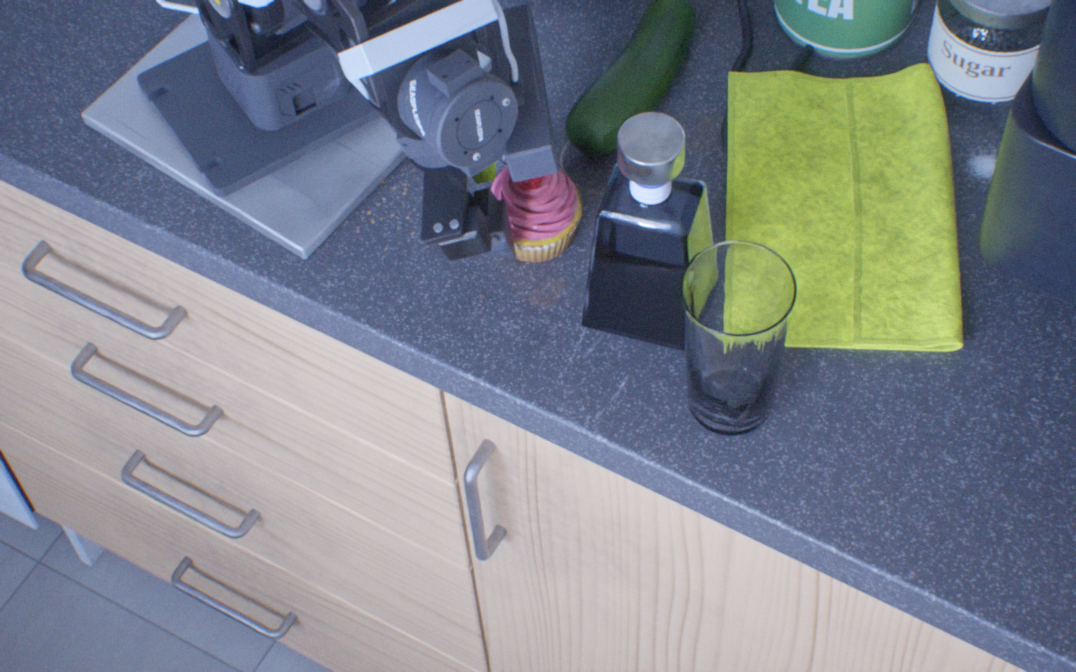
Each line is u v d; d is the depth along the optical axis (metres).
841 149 1.314
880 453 1.183
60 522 2.033
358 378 1.333
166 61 1.361
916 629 1.179
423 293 1.265
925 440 1.187
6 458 1.950
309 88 1.310
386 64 1.052
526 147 1.131
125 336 1.507
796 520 1.160
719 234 1.282
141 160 1.339
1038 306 1.239
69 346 1.592
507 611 1.534
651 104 1.311
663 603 1.355
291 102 1.309
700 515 1.214
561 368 1.228
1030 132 1.112
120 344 1.526
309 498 1.575
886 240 1.267
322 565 1.692
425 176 1.185
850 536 1.152
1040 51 1.104
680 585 1.315
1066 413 1.193
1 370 1.736
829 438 1.191
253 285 1.291
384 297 1.265
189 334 1.434
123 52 1.396
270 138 1.318
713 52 1.372
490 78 1.069
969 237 1.271
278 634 1.836
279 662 2.108
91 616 2.150
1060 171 1.117
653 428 1.200
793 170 1.303
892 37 1.355
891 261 1.257
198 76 1.352
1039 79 1.106
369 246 1.289
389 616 1.704
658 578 1.326
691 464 1.184
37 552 2.198
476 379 1.227
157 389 1.563
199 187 1.309
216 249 1.293
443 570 1.541
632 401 1.212
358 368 1.320
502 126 1.092
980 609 1.123
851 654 1.256
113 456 1.762
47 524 2.217
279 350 1.368
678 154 1.095
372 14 1.060
